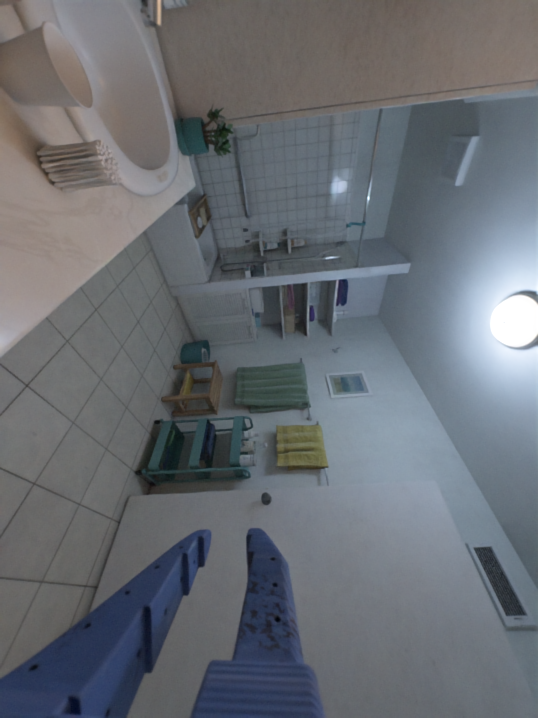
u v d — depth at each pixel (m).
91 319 1.452
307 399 2.286
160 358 2.226
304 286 2.887
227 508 1.533
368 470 1.873
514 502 1.442
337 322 3.241
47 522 1.099
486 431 1.611
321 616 1.173
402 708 0.974
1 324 0.240
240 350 3.022
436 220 1.939
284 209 2.682
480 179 1.499
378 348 2.817
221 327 2.924
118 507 1.548
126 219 0.458
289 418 2.267
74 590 1.201
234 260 2.821
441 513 1.410
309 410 2.225
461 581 1.209
